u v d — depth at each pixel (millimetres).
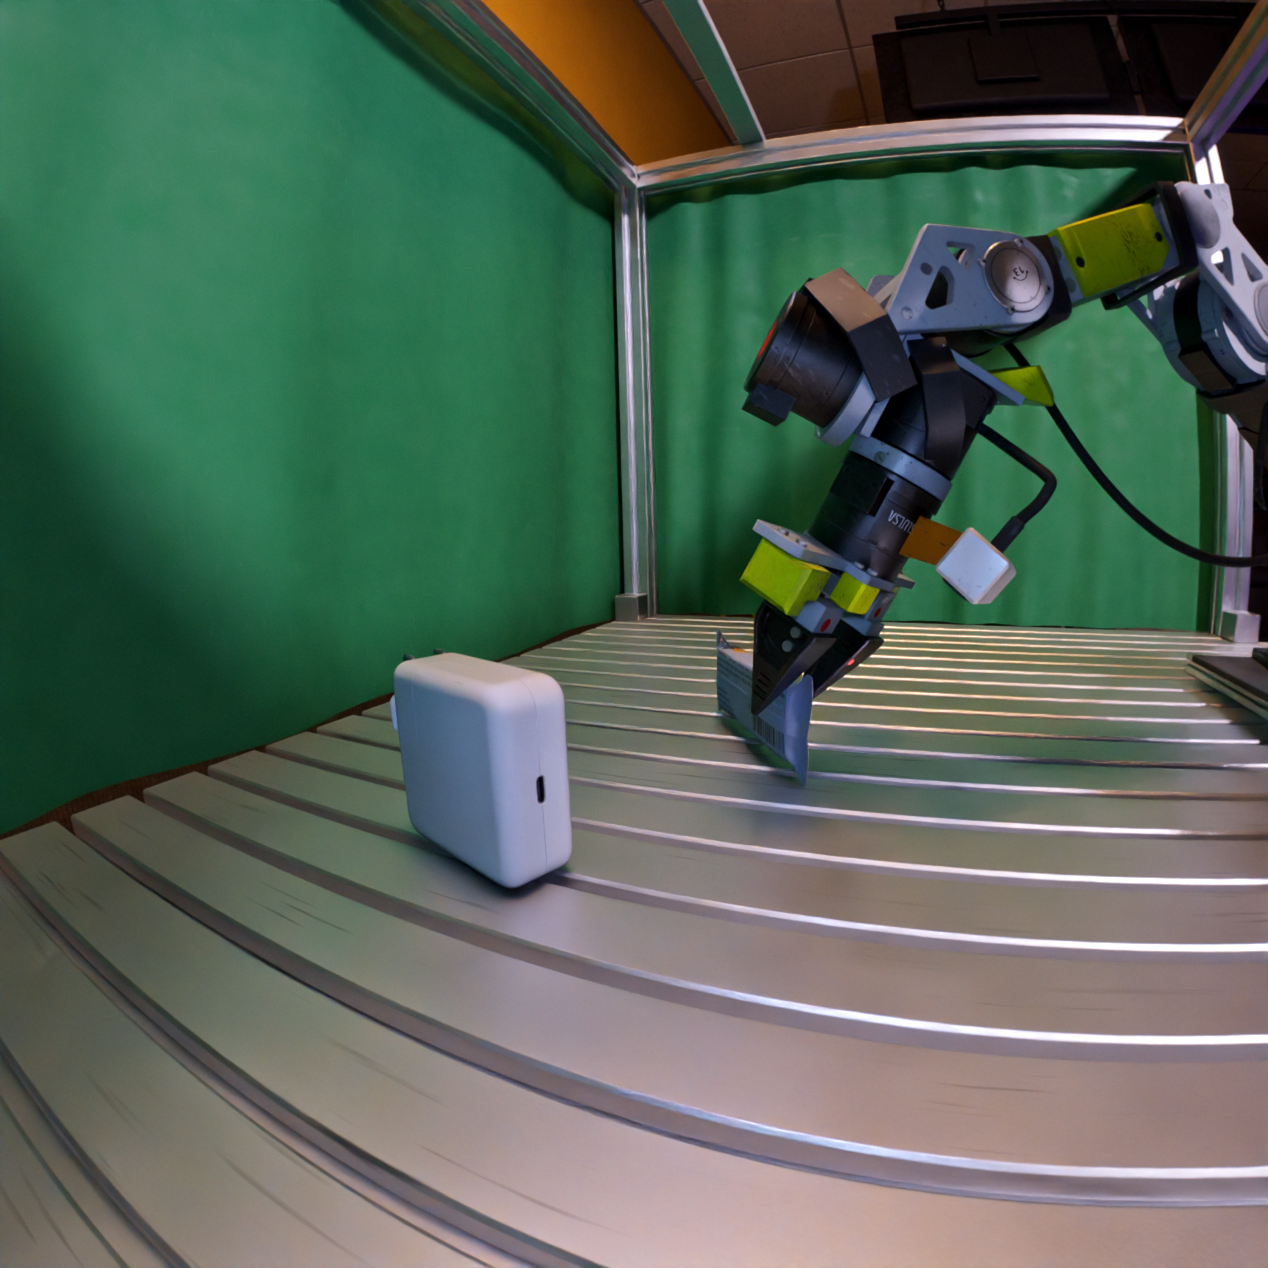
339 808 313
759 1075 144
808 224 825
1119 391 691
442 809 260
